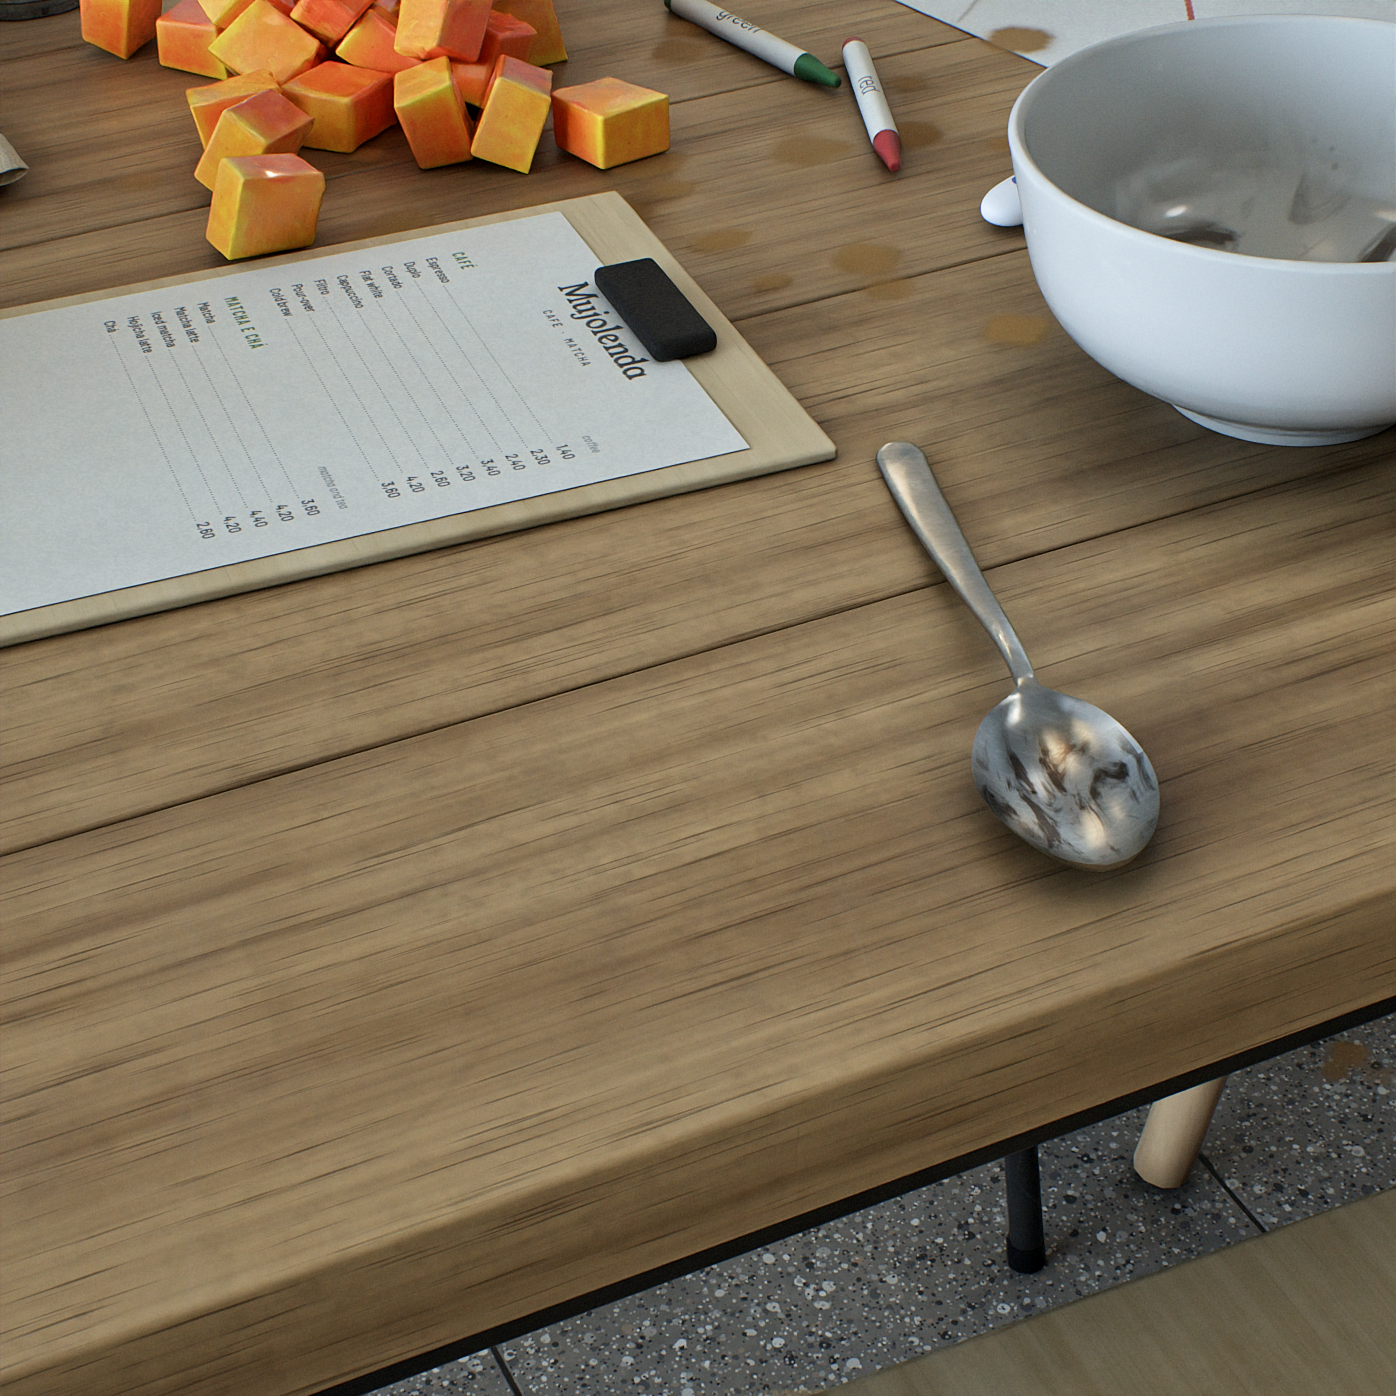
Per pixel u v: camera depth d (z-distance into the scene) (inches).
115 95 35.50
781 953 21.64
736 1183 20.57
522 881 22.45
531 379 28.80
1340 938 22.13
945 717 24.08
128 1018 21.27
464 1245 19.67
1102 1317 33.42
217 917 22.21
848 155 33.36
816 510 26.89
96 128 34.69
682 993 21.30
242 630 25.52
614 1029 21.00
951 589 25.70
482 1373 56.01
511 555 26.40
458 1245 19.65
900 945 21.67
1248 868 22.30
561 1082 20.55
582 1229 20.11
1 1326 18.79
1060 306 27.00
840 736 23.91
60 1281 19.11
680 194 32.64
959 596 25.09
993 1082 21.23
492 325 29.79
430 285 30.58
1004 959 21.50
